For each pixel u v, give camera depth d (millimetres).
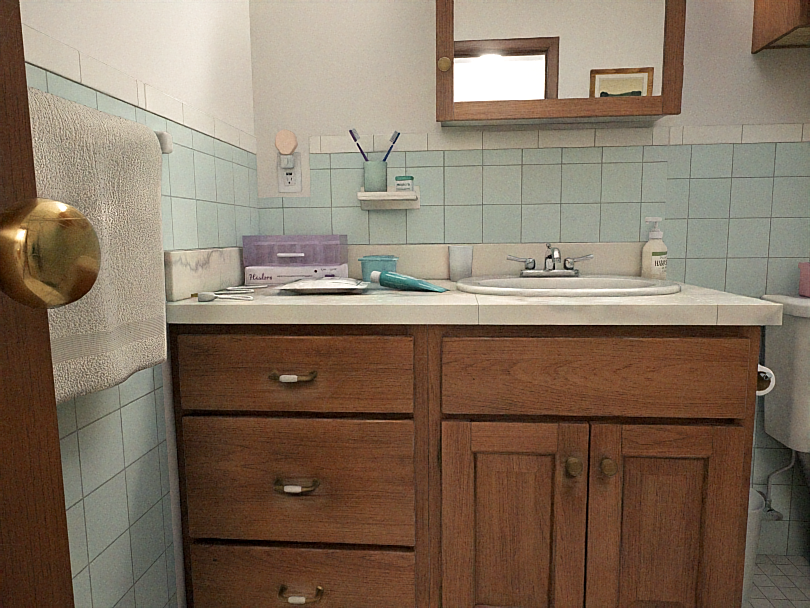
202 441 1098
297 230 1593
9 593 309
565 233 1530
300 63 1539
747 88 1449
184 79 1166
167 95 1081
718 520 1029
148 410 1019
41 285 246
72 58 812
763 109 1452
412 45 1508
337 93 1541
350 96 1539
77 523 827
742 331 1003
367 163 1478
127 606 954
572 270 1439
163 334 915
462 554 1080
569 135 1494
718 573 1041
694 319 973
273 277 1412
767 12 1362
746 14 1428
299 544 1125
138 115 987
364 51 1521
